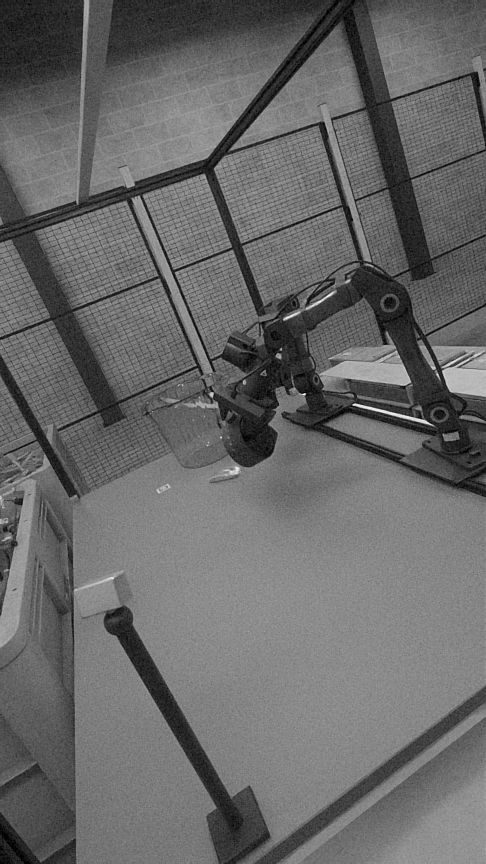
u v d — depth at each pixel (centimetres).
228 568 105.1
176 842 56.8
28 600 110.9
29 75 600.3
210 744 67.0
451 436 105.1
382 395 269.7
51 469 213.1
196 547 118.5
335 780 56.6
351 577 87.8
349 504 110.7
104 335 680.9
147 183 174.5
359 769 56.7
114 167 652.2
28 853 45.2
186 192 692.3
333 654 73.4
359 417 156.8
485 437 110.5
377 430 142.4
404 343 100.2
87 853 59.5
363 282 96.5
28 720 96.5
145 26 639.8
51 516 197.5
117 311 682.4
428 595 77.2
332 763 58.5
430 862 88.8
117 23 627.2
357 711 63.5
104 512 163.1
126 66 638.8
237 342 111.0
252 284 195.2
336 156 377.4
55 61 608.2
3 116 596.8
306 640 78.0
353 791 55.4
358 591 83.8
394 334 100.1
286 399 205.7
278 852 53.0
